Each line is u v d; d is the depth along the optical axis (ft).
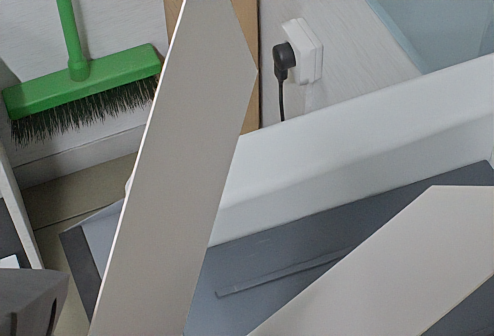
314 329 0.715
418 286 0.563
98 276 4.971
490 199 0.650
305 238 1.517
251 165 1.478
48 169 5.360
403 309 0.534
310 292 0.968
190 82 0.562
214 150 0.820
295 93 4.511
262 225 1.530
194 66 0.559
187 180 0.688
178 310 0.914
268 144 1.506
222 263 1.475
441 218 0.749
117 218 5.237
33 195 5.372
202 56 0.580
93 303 4.872
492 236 0.529
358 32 3.476
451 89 1.579
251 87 1.021
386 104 1.559
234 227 1.499
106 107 4.931
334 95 3.977
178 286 0.846
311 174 1.479
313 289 0.973
